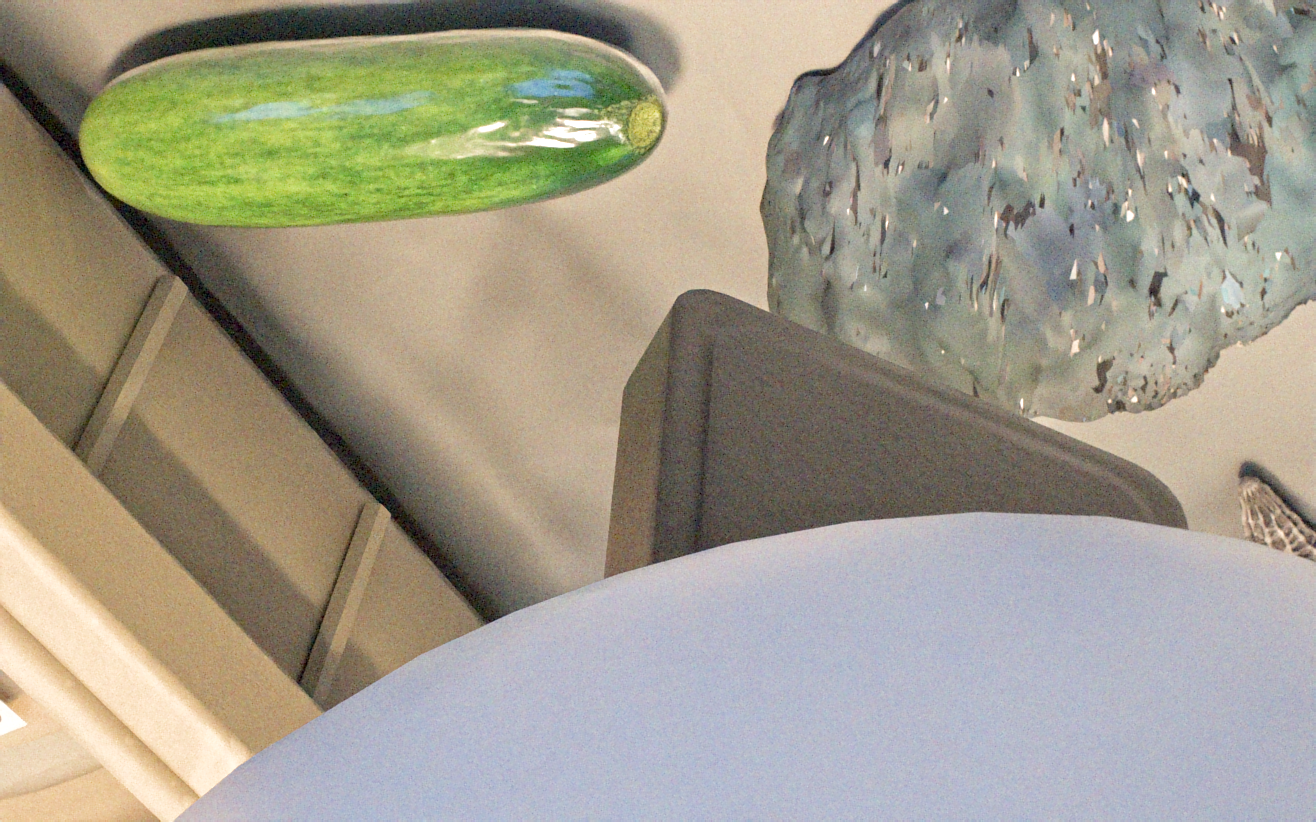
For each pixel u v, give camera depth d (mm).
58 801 552
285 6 406
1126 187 357
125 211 444
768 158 393
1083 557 51
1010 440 85
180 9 411
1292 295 366
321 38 397
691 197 414
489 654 55
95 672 381
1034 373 362
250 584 426
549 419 456
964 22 367
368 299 446
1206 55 353
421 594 466
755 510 76
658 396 80
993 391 369
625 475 80
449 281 439
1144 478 87
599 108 376
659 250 423
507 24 398
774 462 79
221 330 444
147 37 417
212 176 394
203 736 386
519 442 462
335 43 392
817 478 79
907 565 51
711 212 415
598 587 56
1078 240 358
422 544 487
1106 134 359
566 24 396
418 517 482
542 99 377
